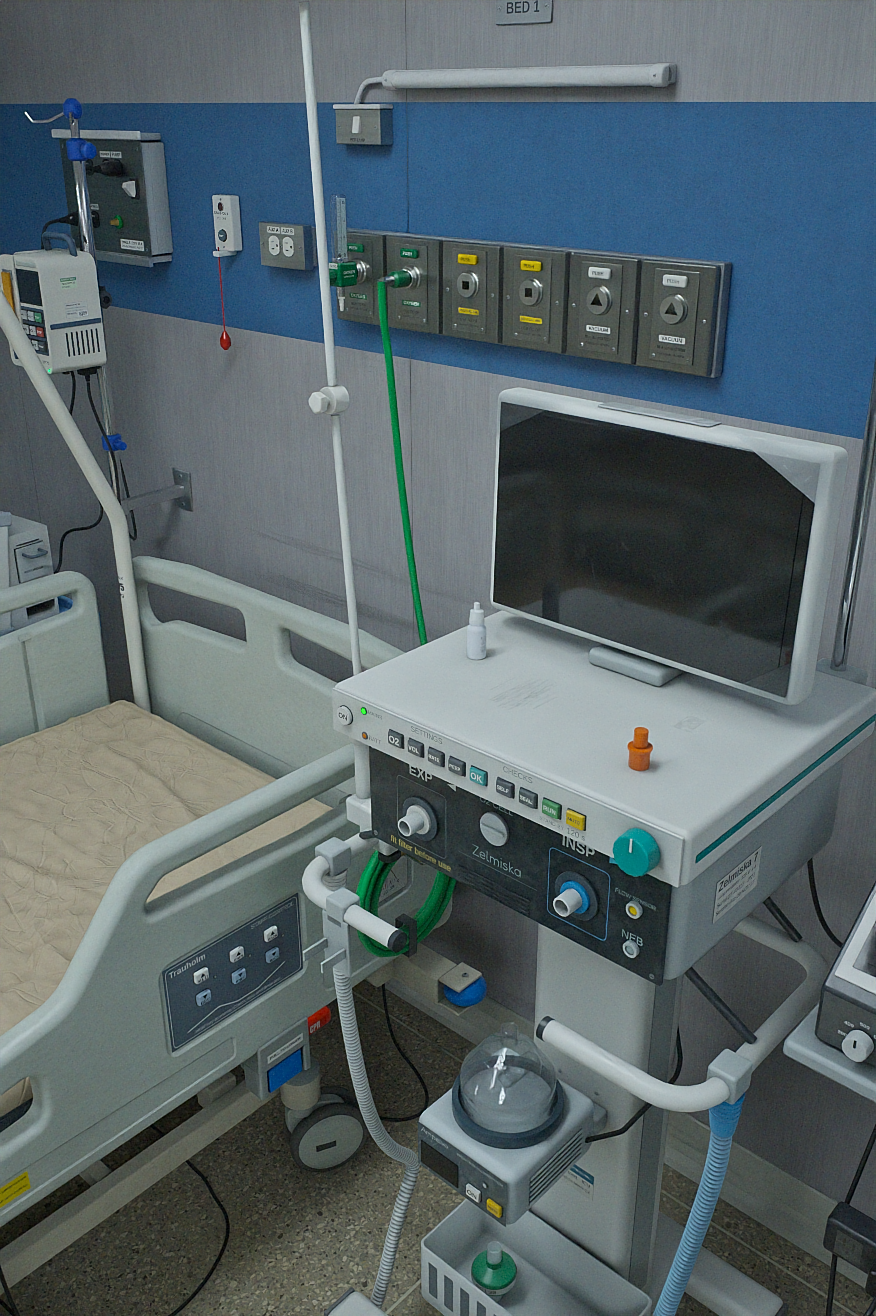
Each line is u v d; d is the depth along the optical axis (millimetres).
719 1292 1827
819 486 1158
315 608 2523
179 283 2488
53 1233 1862
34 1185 1535
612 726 1270
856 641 1708
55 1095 1516
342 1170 2249
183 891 1608
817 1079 2008
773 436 1198
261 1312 1984
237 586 2267
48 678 2469
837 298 1572
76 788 2219
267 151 2195
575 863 1225
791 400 1660
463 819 1323
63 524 3128
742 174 1605
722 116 1599
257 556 2603
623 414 1291
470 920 2501
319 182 1317
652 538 1299
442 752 1265
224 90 2220
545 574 1415
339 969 1462
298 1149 2191
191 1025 1670
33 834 2072
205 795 2195
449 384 2074
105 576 3066
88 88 2489
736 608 1253
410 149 1970
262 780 2244
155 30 2295
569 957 1532
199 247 2409
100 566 3067
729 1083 1165
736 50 1558
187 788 2223
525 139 1816
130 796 2197
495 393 2012
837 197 1531
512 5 1754
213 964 1668
